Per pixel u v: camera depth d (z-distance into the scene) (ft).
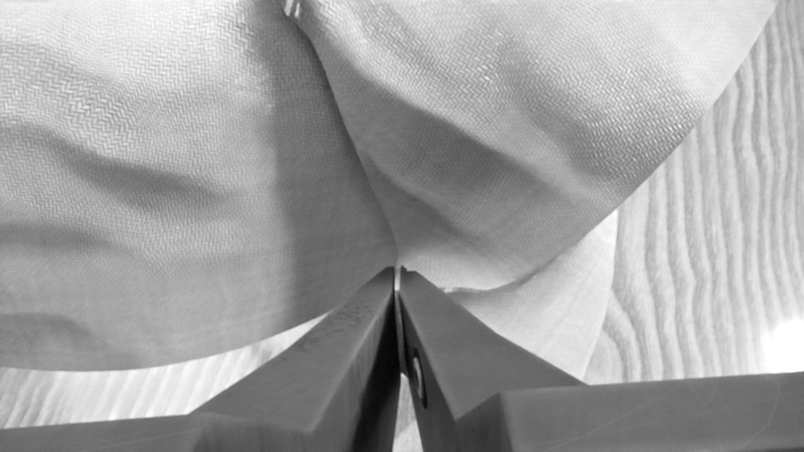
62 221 0.283
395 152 0.287
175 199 0.285
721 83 0.281
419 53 0.255
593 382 0.789
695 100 0.279
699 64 0.277
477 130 0.277
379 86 0.261
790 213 0.879
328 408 0.204
